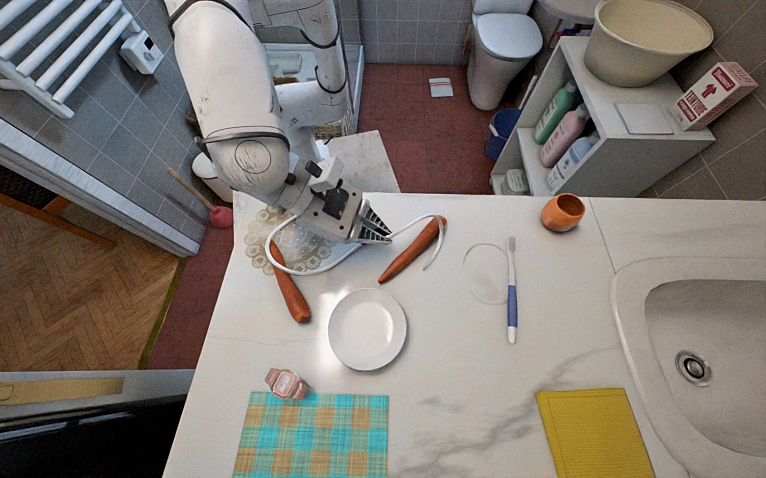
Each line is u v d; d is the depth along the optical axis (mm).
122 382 352
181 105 1308
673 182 831
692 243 493
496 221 511
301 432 362
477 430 366
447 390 387
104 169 969
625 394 380
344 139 838
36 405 265
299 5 349
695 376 511
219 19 232
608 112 763
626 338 412
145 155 1126
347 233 378
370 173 779
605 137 725
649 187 909
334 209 357
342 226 373
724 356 527
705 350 532
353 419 369
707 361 523
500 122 1667
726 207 528
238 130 249
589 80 826
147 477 758
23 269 1386
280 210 339
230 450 355
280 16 358
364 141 834
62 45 840
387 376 394
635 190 923
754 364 518
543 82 1068
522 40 1516
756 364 517
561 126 1028
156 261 1409
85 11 815
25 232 1480
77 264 1399
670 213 521
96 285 1350
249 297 445
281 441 358
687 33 774
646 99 788
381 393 385
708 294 517
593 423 362
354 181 766
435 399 382
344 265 470
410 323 427
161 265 1399
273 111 264
